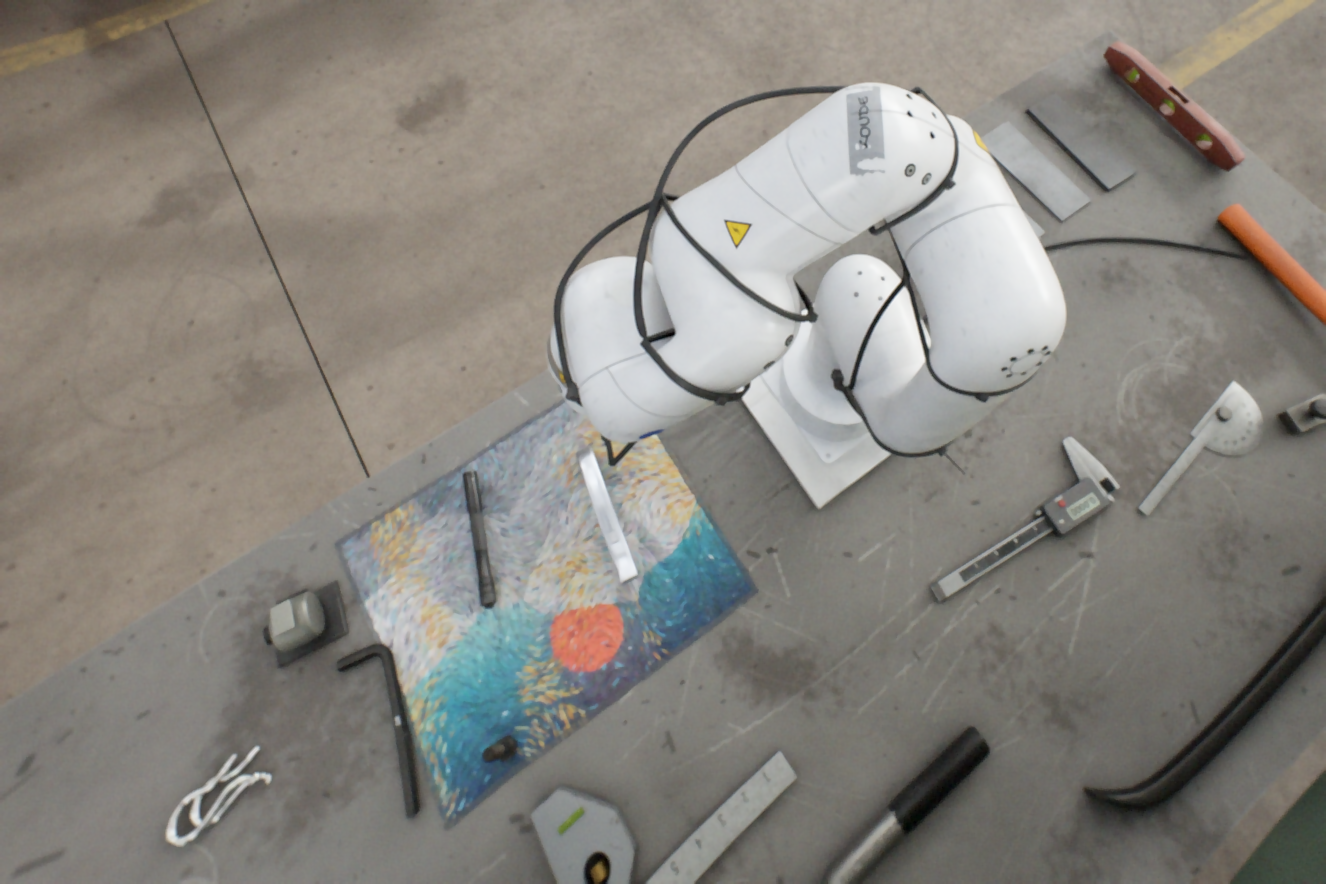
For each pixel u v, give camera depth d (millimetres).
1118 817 760
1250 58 2351
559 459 908
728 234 497
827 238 488
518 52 2345
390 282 1991
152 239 2044
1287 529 879
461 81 2292
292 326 1934
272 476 1766
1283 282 1003
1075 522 865
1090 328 989
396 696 789
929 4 2446
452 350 1907
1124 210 1070
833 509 885
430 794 762
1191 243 1047
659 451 913
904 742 782
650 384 514
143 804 771
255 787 769
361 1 2435
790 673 810
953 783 749
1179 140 1124
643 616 833
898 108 466
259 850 751
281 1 2433
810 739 783
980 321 483
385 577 849
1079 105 1152
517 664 811
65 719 802
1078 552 866
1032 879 739
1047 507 873
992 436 925
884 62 2337
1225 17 2427
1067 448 912
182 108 2241
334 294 1975
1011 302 478
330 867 743
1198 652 822
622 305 548
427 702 795
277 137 2196
